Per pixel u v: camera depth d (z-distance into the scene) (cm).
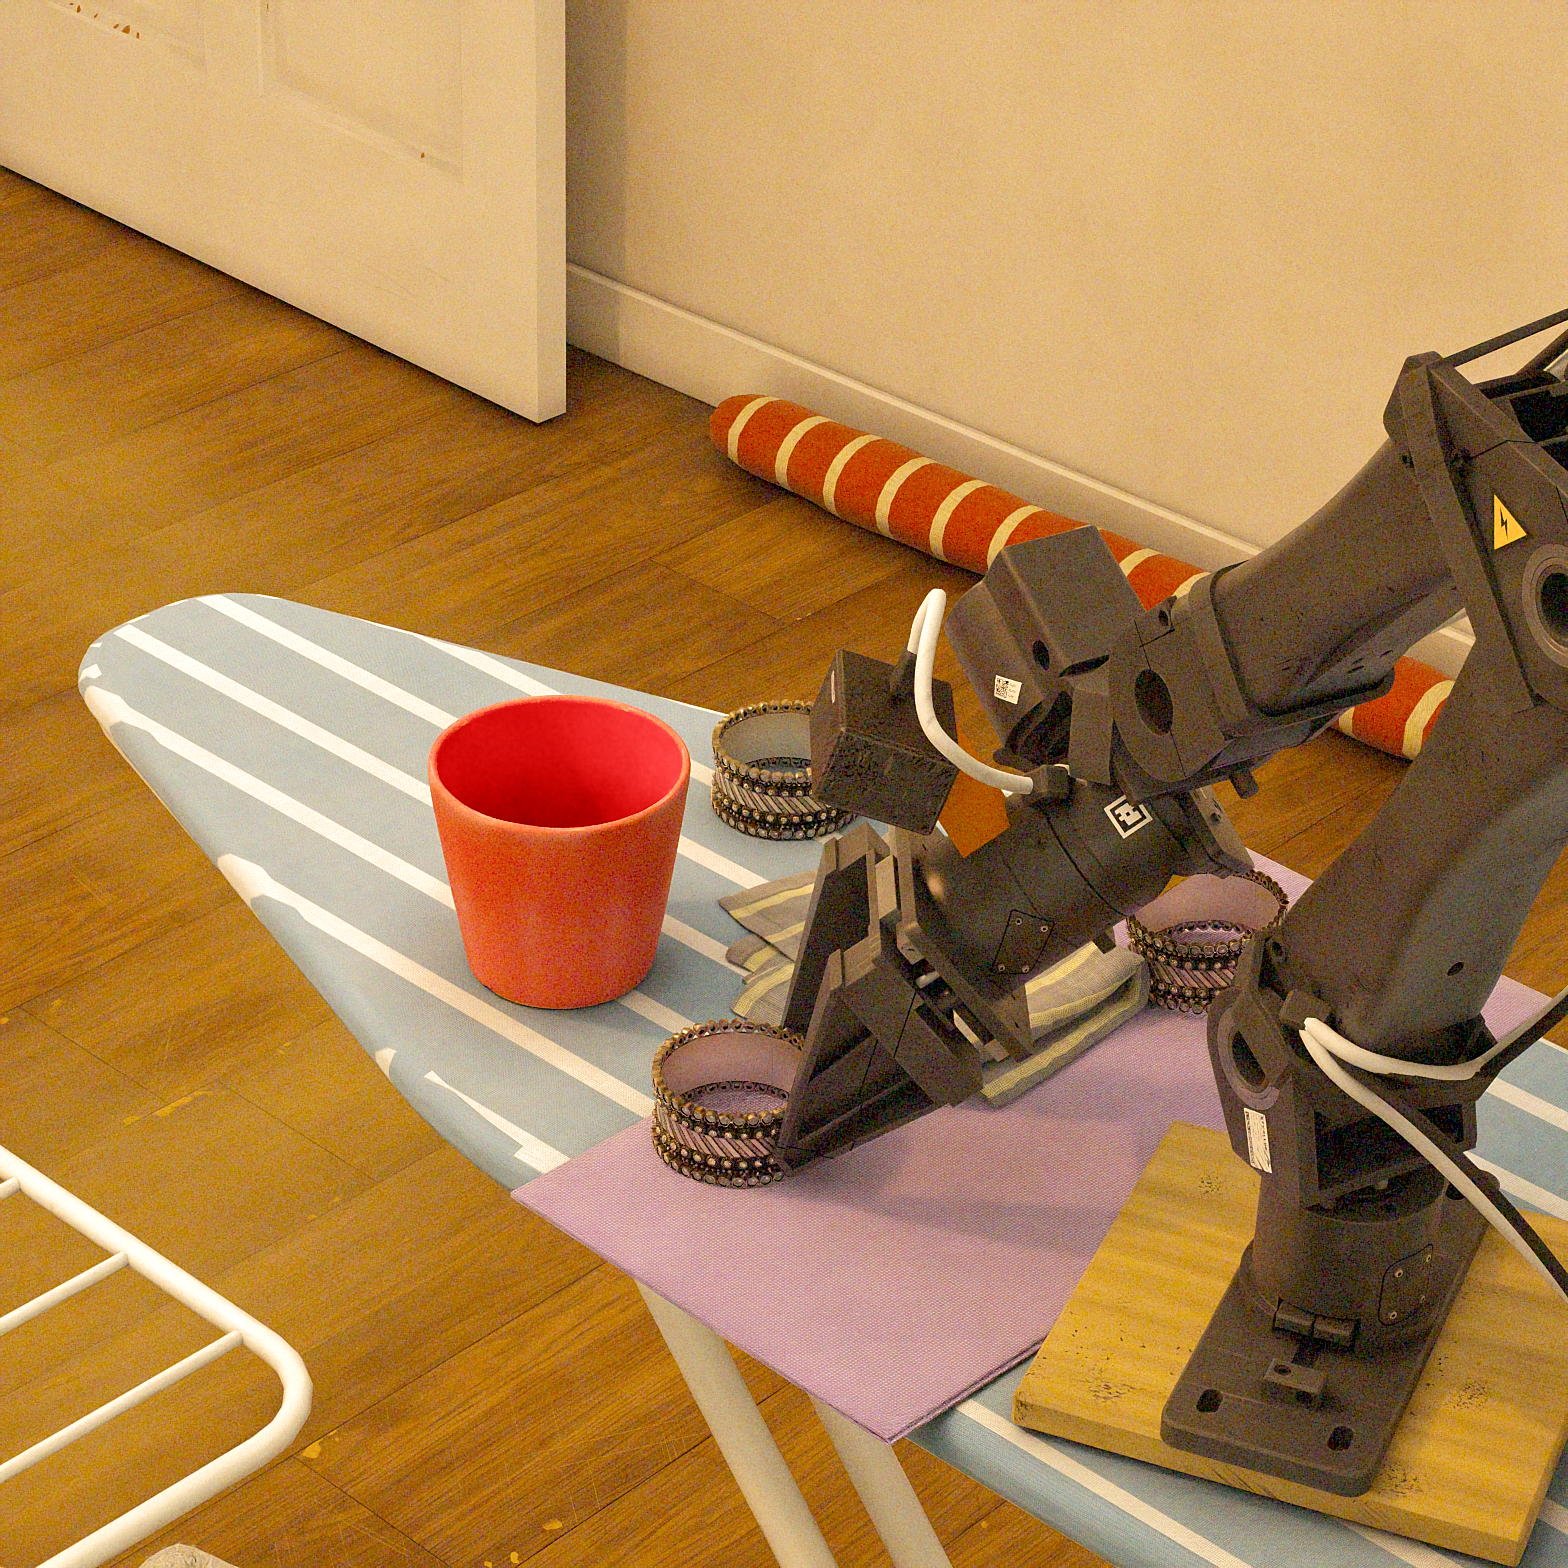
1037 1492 135.7
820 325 402.9
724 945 163.6
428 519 393.1
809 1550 172.2
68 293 438.3
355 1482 268.9
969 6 372.7
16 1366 278.5
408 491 398.3
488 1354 281.2
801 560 387.7
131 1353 280.1
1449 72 337.4
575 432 411.1
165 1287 143.7
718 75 399.7
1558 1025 320.9
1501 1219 134.2
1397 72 341.1
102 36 443.2
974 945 144.0
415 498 397.0
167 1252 290.3
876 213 391.4
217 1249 290.8
